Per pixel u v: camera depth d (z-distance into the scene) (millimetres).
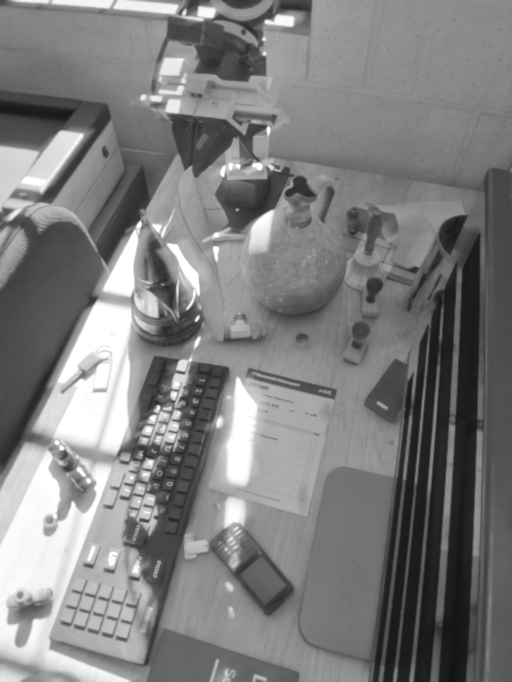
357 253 921
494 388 342
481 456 325
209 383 821
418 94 1003
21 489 743
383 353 872
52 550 697
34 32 1090
